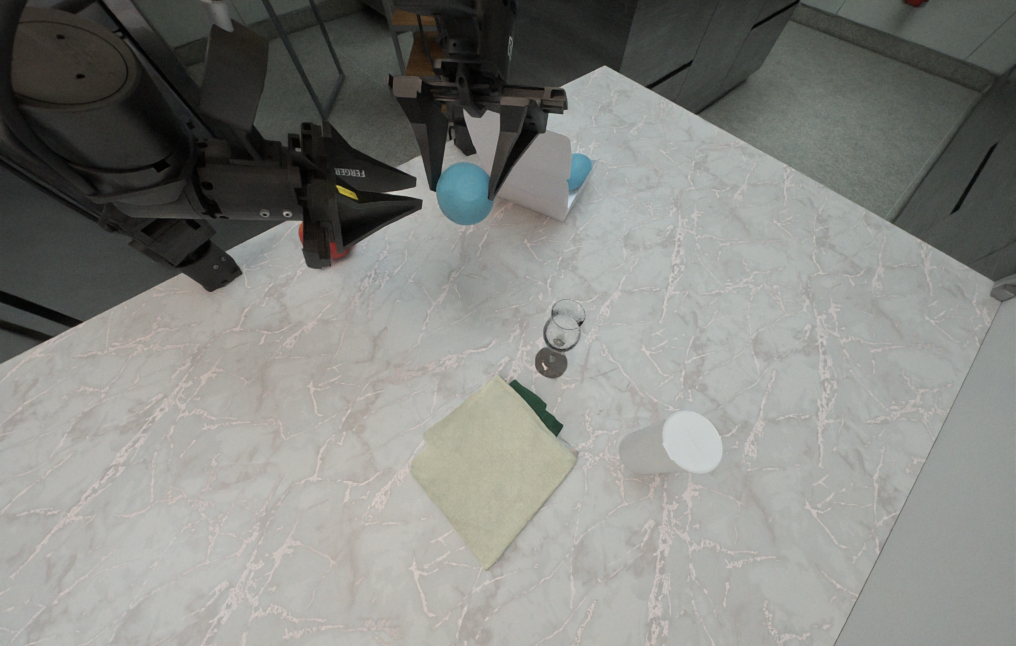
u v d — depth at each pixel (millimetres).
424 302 499
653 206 599
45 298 794
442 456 382
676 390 438
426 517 367
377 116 1935
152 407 421
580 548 355
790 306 501
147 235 392
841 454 401
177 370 445
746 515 370
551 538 359
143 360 451
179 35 2078
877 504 376
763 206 603
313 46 2330
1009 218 773
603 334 476
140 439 403
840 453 402
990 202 907
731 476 389
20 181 649
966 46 2090
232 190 226
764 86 2140
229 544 354
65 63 151
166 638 317
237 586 337
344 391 433
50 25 153
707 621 327
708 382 443
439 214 585
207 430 409
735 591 338
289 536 358
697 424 286
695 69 1506
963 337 479
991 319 494
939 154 1829
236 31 180
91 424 411
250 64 177
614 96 769
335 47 2325
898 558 335
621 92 778
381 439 406
